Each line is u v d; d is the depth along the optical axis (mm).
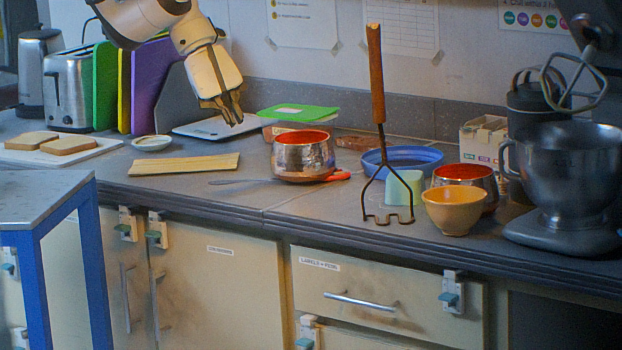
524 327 2872
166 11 3158
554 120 2892
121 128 3744
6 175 3412
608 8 2584
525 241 2713
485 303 2803
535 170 2645
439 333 2895
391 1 3464
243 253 3206
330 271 3047
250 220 3122
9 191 3283
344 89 3622
